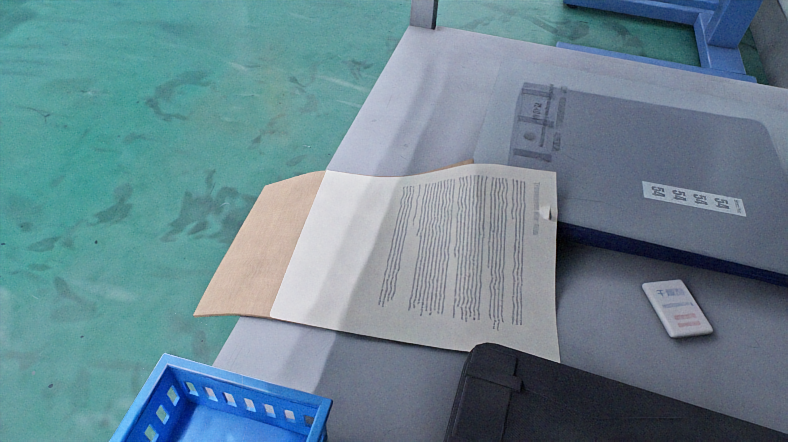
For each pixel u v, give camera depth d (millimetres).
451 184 594
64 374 732
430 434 447
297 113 1151
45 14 1396
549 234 563
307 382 474
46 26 1355
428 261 561
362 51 1334
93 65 1244
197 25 1389
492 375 445
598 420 426
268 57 1298
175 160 1034
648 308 542
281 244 575
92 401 708
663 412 434
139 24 1380
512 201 573
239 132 1099
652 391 481
